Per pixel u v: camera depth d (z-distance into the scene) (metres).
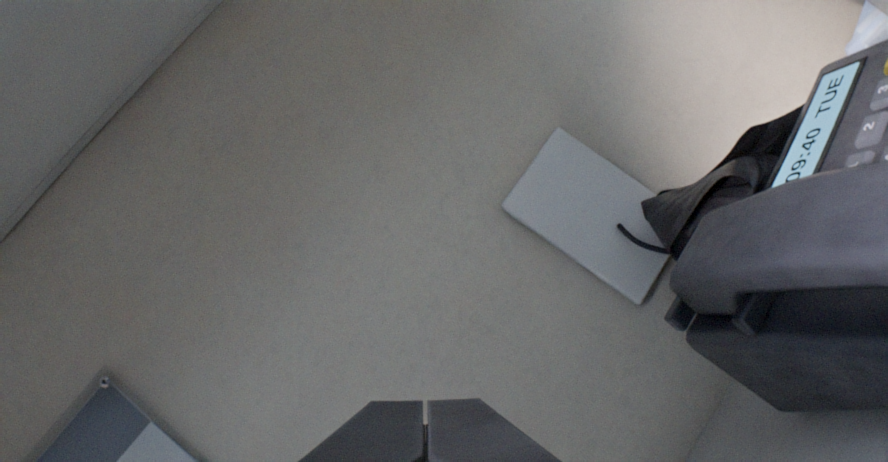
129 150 0.491
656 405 0.408
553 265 0.447
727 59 0.499
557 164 0.464
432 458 0.094
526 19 0.518
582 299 0.438
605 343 0.426
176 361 0.434
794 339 0.248
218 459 0.409
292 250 0.459
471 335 0.433
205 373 0.430
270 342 0.437
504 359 0.426
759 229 0.256
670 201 0.375
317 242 0.461
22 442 0.415
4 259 0.463
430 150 0.482
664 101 0.488
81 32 0.416
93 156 0.491
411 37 0.516
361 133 0.489
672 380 0.413
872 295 0.223
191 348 0.437
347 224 0.465
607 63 0.502
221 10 0.532
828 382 0.246
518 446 0.095
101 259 0.461
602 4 0.521
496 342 0.430
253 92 0.505
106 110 0.488
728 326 0.293
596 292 0.439
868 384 0.225
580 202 0.454
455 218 0.463
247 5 0.533
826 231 0.216
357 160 0.481
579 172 0.462
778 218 0.247
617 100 0.490
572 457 0.400
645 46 0.506
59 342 0.440
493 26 0.517
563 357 0.424
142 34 0.471
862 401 0.238
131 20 0.452
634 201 0.452
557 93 0.494
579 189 0.457
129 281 0.455
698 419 0.402
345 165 0.480
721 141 0.474
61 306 0.450
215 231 0.466
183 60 0.517
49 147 0.454
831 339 0.229
